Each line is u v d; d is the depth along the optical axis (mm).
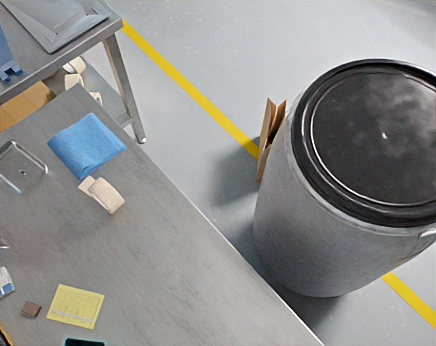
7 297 1039
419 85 1081
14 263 1071
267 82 2238
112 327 1007
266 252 1530
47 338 1001
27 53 1329
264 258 1608
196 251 1075
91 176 1161
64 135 1188
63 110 1246
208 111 2172
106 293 1038
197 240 1086
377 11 2411
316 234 1090
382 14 2401
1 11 1395
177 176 2032
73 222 1110
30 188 1150
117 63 1561
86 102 1256
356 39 2337
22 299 1037
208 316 1013
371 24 2376
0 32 1355
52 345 995
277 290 1816
